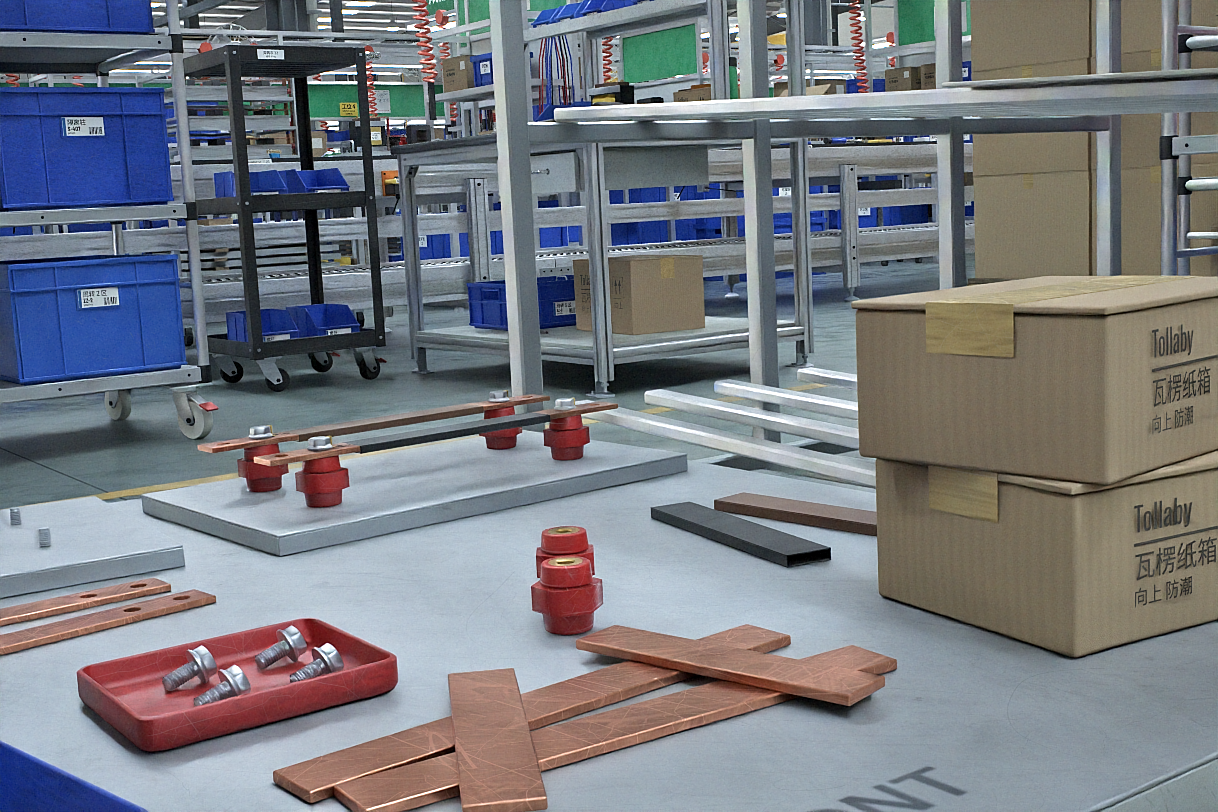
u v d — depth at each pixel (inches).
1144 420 26.24
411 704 25.70
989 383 26.97
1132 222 216.36
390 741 23.35
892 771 21.68
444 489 42.25
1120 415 25.63
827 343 204.48
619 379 175.43
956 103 50.69
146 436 148.14
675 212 253.56
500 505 41.66
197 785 22.50
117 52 148.87
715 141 165.80
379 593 33.29
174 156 207.51
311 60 177.96
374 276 185.08
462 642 29.21
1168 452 26.95
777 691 24.77
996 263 237.65
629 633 27.84
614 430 136.69
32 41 131.72
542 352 169.18
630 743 23.13
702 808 20.71
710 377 172.90
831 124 80.34
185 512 41.53
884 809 20.37
